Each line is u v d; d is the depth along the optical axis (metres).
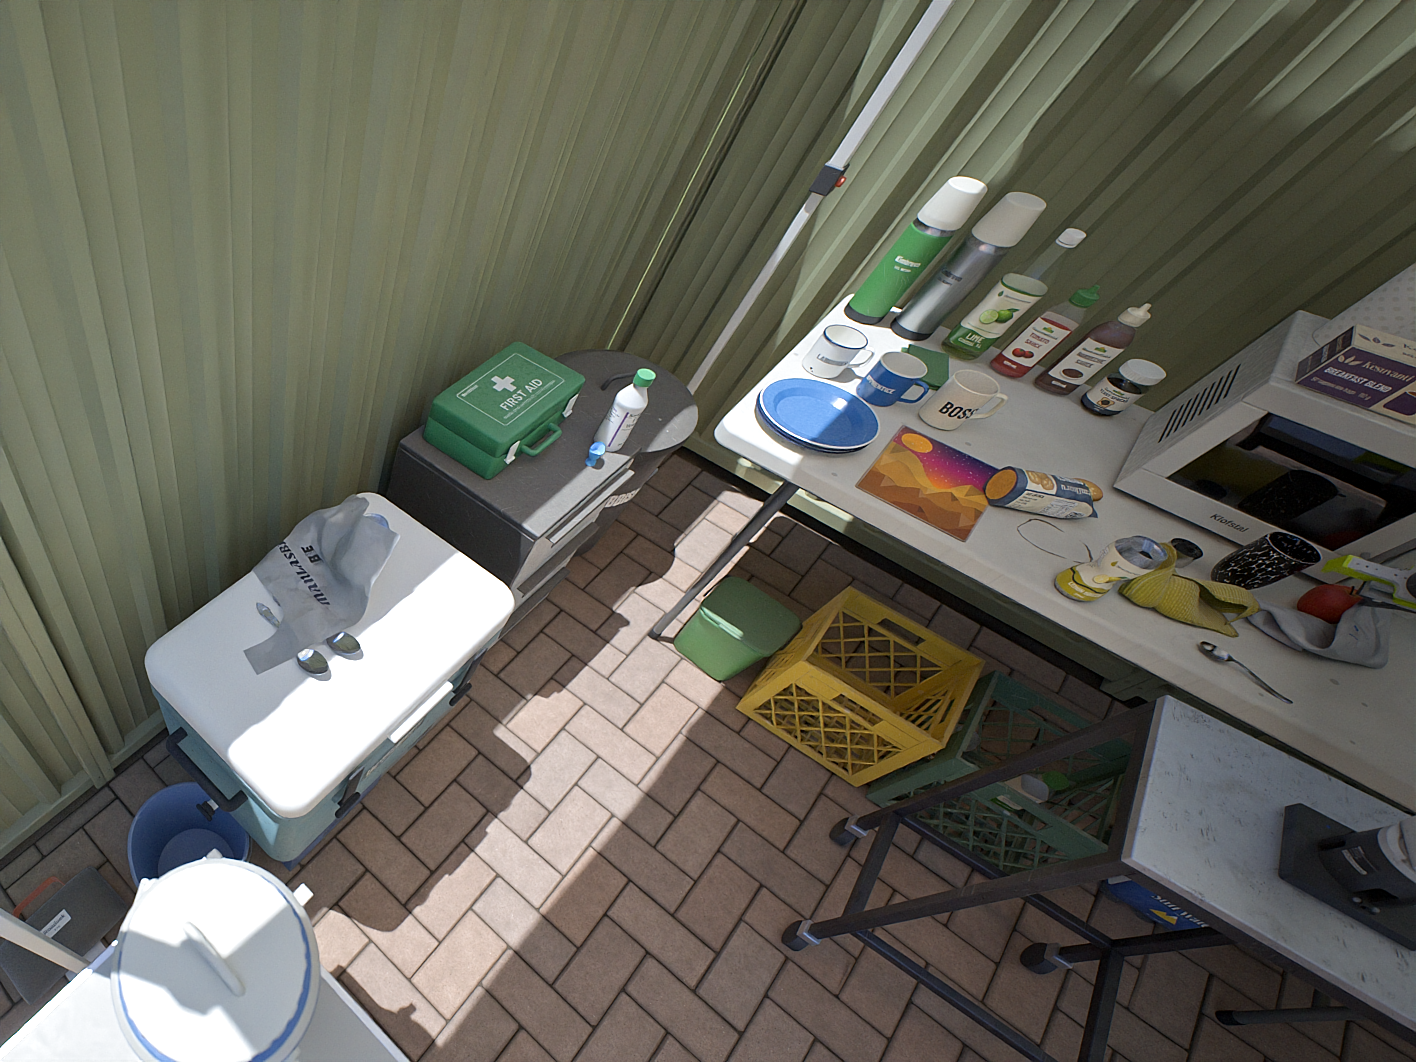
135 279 0.898
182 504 1.289
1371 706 1.089
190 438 1.182
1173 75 1.325
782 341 2.036
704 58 1.562
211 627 1.220
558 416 1.568
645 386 1.432
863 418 1.410
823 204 1.808
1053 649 2.030
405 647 1.199
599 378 1.833
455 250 1.393
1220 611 1.173
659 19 1.368
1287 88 1.248
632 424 1.505
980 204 1.587
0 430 0.896
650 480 2.387
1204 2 1.258
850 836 1.652
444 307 1.509
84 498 1.091
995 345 1.722
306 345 1.246
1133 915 1.614
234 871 0.712
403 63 0.951
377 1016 1.492
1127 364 1.402
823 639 1.928
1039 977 1.541
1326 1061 1.457
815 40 1.647
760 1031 1.481
